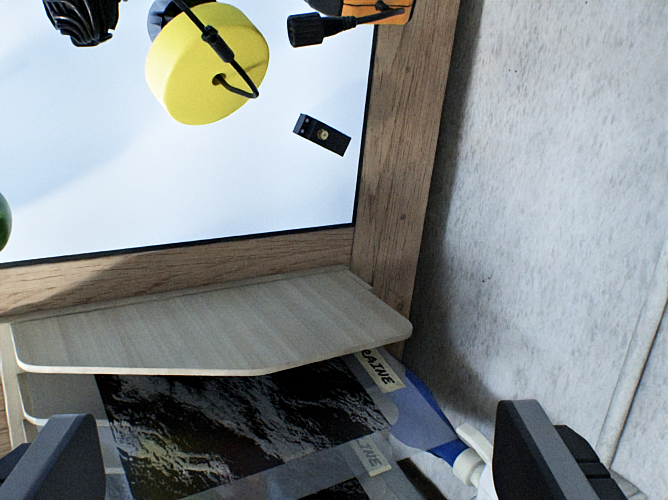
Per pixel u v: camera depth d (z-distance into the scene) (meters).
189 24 0.378
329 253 0.616
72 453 0.108
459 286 0.709
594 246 0.549
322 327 0.503
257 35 0.403
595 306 0.556
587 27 0.527
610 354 0.549
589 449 0.108
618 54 0.506
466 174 0.676
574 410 0.591
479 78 0.641
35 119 0.428
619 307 0.535
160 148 0.483
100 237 0.485
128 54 0.444
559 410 0.607
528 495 0.104
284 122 0.533
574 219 0.563
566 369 0.593
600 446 0.549
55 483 0.101
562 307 0.588
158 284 0.528
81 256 0.482
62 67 0.425
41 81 0.421
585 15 0.527
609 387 0.554
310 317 0.517
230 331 0.482
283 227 0.575
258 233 0.562
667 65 0.473
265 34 0.493
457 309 0.718
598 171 0.536
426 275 0.759
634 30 0.492
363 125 0.578
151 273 0.521
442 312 0.742
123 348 0.445
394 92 0.583
